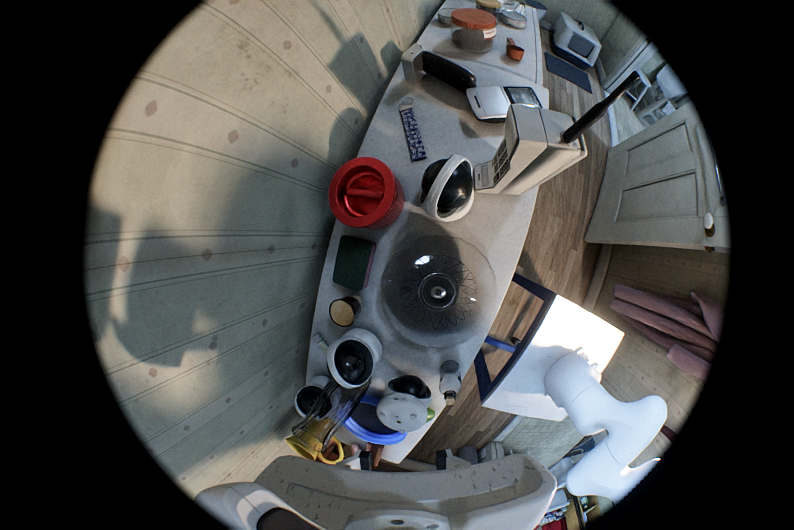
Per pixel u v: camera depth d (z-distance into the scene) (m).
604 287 0.800
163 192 0.074
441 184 0.214
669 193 0.261
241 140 0.141
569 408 0.264
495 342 0.905
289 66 0.137
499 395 0.437
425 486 0.069
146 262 0.067
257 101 0.132
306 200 0.294
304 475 0.065
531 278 1.036
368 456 0.117
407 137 0.331
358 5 0.133
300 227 0.304
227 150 0.130
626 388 0.348
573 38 0.459
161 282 0.087
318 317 0.401
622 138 0.750
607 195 0.777
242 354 0.221
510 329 1.079
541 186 0.982
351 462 0.104
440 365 0.356
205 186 0.121
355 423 0.407
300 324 0.385
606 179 0.809
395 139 0.341
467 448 1.155
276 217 0.243
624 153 0.612
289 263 0.303
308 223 0.321
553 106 0.888
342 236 0.342
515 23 0.238
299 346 0.400
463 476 0.075
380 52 0.265
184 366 0.108
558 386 0.342
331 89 0.225
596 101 0.766
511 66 0.290
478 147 0.313
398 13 0.213
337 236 0.376
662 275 0.354
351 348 0.307
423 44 0.324
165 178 0.071
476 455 1.067
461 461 0.102
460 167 0.219
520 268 1.047
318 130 0.249
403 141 0.338
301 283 0.354
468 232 0.330
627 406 0.122
